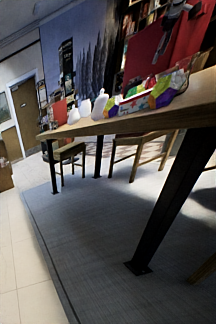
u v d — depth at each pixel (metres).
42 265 1.106
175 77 0.385
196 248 0.797
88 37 3.920
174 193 0.483
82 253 1.052
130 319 0.659
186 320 0.592
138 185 1.472
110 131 0.576
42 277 1.020
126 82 0.903
